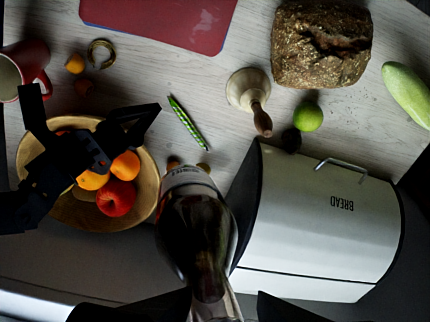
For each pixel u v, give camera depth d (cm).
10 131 53.7
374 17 43.6
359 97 53.0
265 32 45.3
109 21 42.2
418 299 86.3
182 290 13.1
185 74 49.3
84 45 44.9
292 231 52.5
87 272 57.4
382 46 46.7
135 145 34.3
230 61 48.2
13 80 41.6
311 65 41.0
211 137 57.3
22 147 47.4
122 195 54.5
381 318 74.7
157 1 40.9
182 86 50.6
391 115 55.6
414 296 86.9
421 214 140.3
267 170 53.0
